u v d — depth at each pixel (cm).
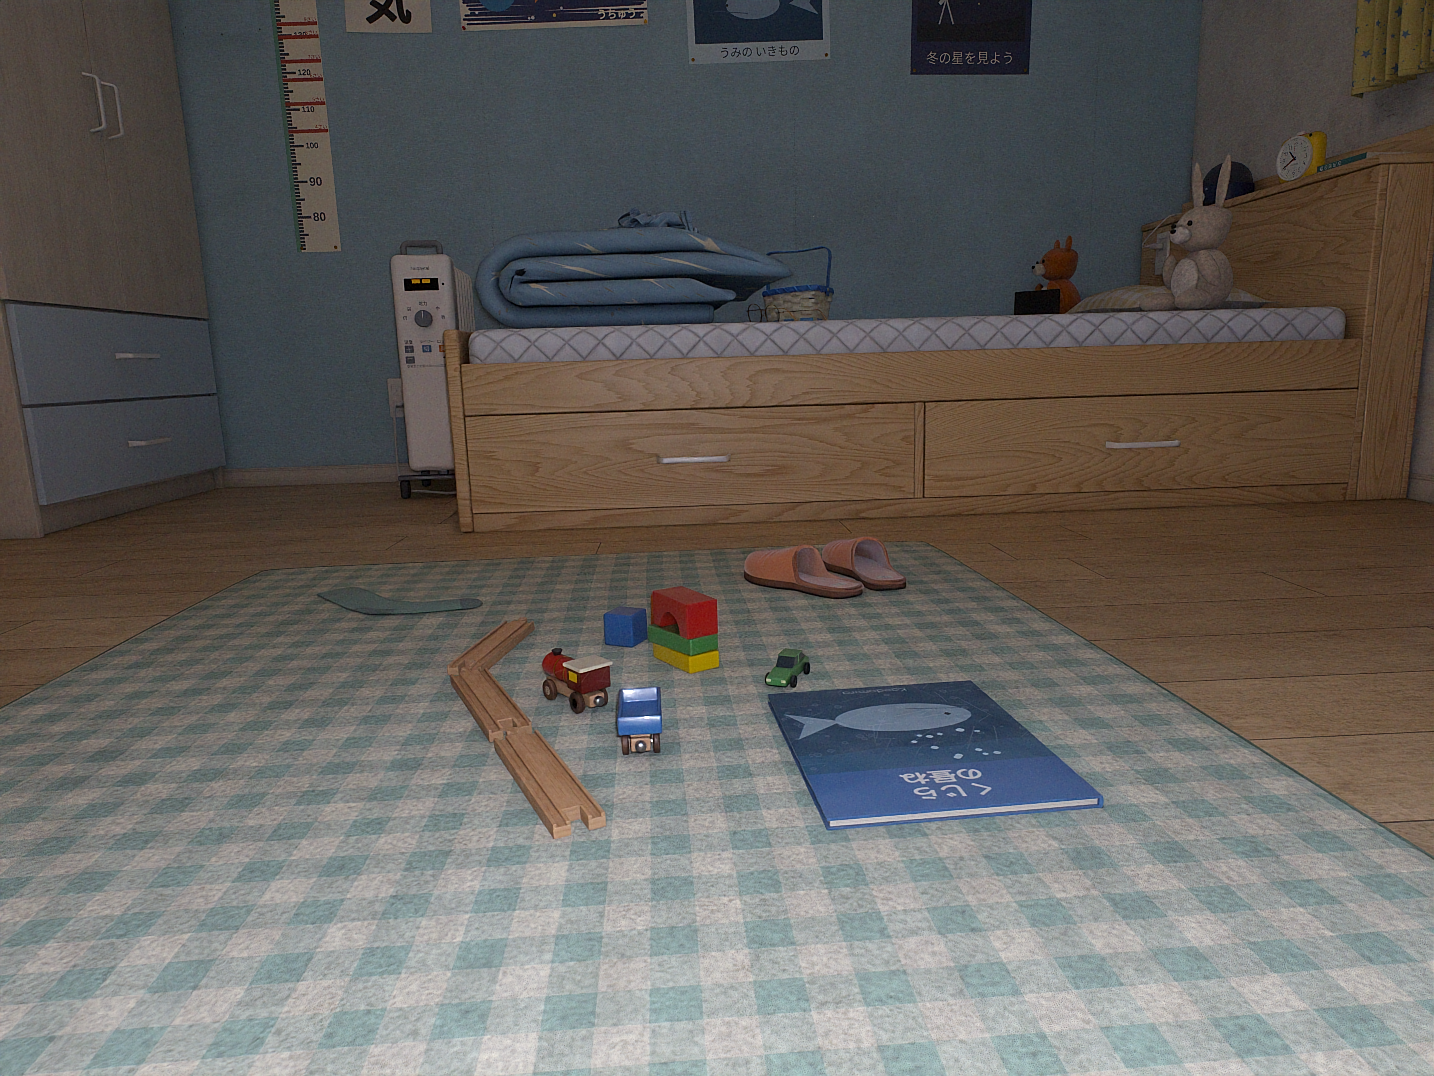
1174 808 68.8
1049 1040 45.8
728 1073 44.3
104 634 126.0
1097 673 98.2
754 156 280.3
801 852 64.1
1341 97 222.0
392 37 269.5
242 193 275.5
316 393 287.3
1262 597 127.6
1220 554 155.1
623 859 63.8
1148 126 284.0
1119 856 62.4
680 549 172.4
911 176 283.5
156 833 69.4
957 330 195.8
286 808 72.8
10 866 65.2
